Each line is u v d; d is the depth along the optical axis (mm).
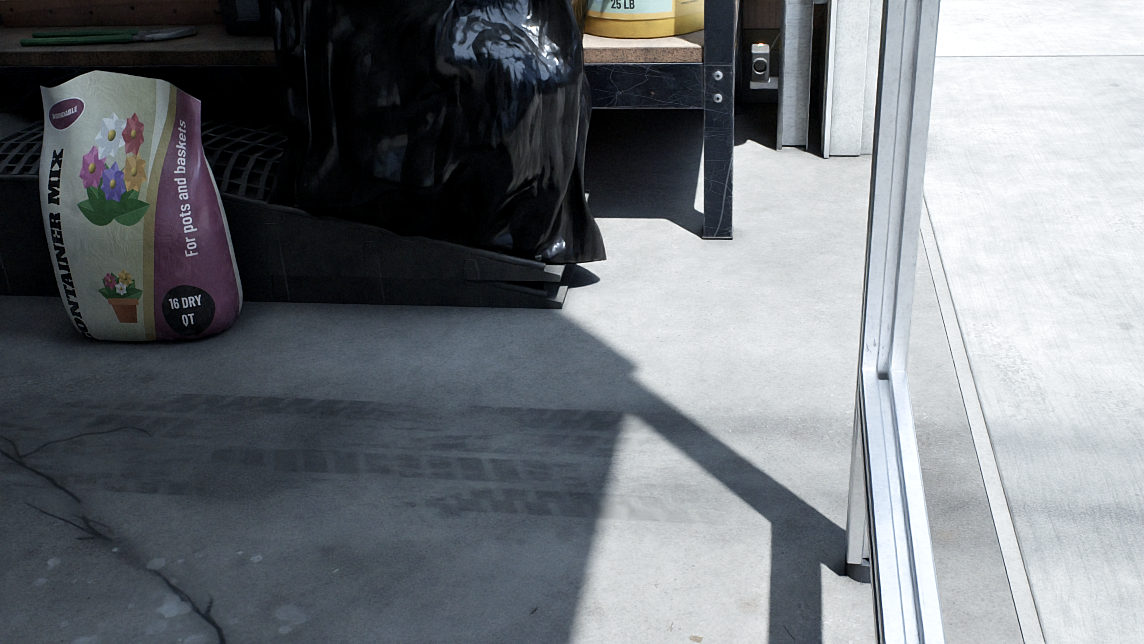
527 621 1058
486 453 1288
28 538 1195
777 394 1363
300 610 1084
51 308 1641
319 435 1334
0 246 1651
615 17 1648
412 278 1584
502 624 1056
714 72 1621
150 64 1735
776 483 1217
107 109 1480
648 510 1188
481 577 1112
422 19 1376
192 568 1143
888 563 770
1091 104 2162
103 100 1480
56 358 1517
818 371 1403
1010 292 1551
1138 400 1318
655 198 1878
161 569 1144
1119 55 2414
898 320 955
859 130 1969
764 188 1892
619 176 1965
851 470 1055
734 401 1355
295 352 1501
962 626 1027
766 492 1204
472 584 1104
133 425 1370
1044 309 1507
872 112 1965
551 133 1467
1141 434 1261
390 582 1112
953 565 1096
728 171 1683
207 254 1489
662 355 1452
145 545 1177
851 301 1550
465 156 1434
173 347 1527
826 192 1867
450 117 1431
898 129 892
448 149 1432
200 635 1062
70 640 1064
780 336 1479
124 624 1079
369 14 1426
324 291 1609
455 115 1429
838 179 1910
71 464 1307
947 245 1681
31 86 1776
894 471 870
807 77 1985
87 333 1541
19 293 1679
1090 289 1548
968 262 1632
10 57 1761
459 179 1480
